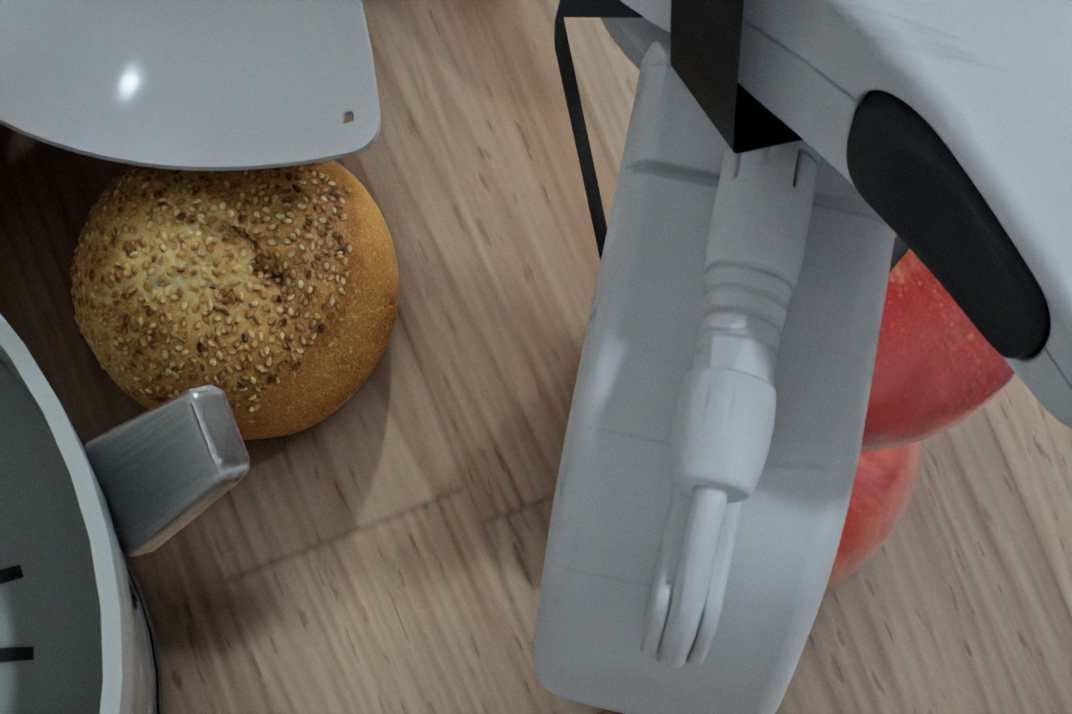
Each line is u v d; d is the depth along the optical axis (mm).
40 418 392
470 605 551
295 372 531
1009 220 234
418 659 548
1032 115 233
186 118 533
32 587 388
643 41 308
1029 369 250
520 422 560
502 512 555
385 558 552
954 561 559
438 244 567
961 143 233
